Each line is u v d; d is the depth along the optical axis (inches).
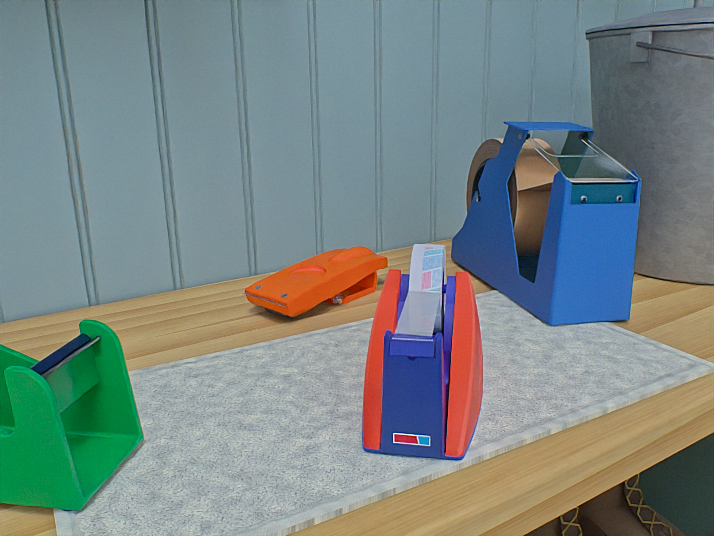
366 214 29.05
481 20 29.94
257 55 24.56
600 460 13.84
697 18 20.85
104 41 21.58
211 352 19.04
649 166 23.66
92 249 22.99
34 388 10.97
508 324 20.27
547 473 13.00
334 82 26.60
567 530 30.12
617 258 19.84
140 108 22.72
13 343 19.98
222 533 11.14
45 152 21.42
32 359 13.70
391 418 12.91
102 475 12.37
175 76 23.11
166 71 22.90
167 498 12.11
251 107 24.93
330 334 19.78
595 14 33.93
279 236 26.93
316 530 11.42
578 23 33.55
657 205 23.89
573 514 30.34
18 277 21.88
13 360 13.71
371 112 27.91
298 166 26.63
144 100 22.73
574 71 34.12
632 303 22.34
